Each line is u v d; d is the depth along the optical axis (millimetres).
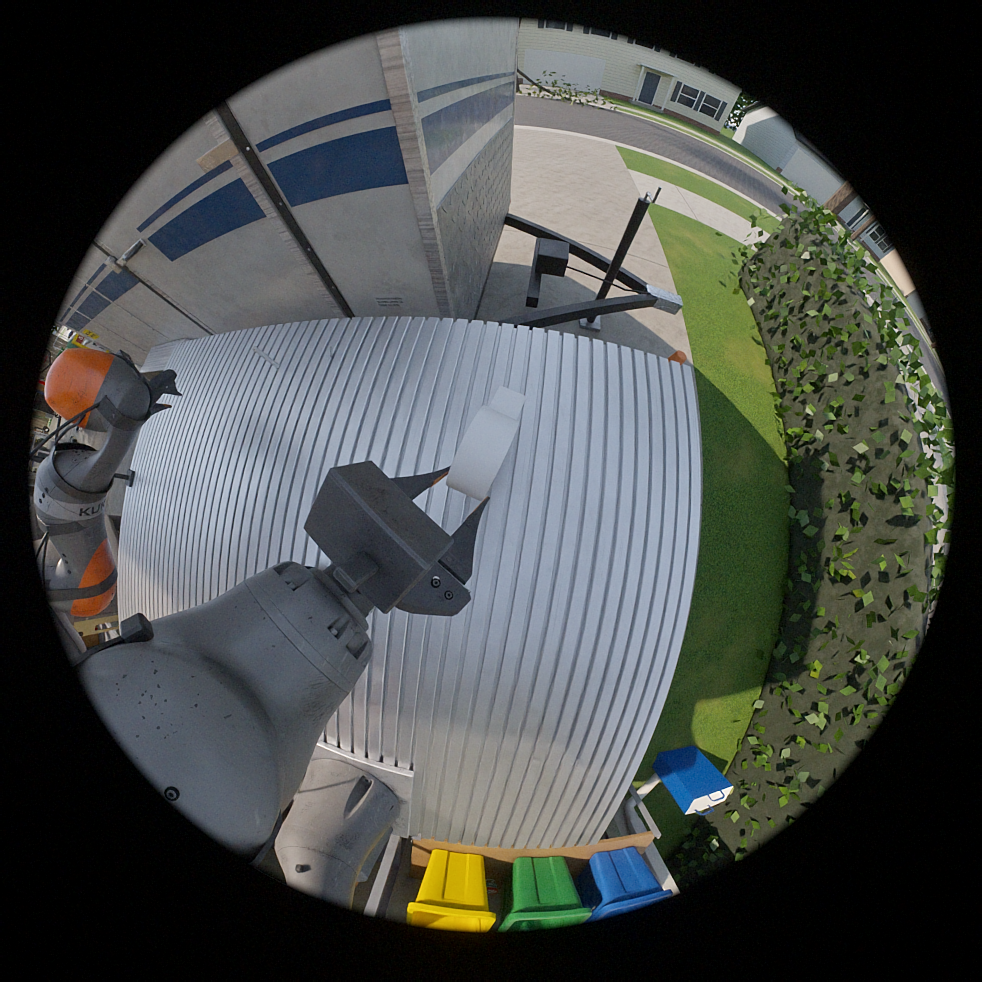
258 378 498
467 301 879
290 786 53
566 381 477
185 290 490
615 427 460
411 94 154
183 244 316
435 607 186
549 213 1783
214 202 246
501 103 472
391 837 419
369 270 557
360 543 107
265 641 86
